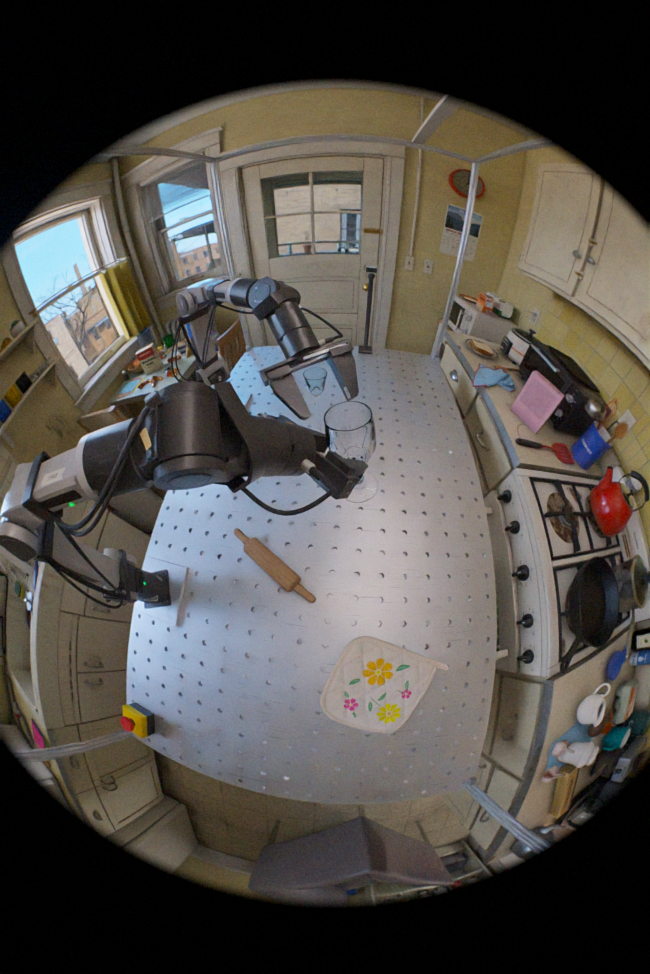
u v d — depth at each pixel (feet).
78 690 1.093
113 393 3.718
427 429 2.243
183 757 0.771
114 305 2.616
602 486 1.459
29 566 1.141
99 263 1.704
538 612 1.352
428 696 1.139
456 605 1.450
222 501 1.862
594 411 1.316
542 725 0.747
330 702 1.137
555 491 1.807
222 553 1.650
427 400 2.471
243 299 0.960
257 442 0.594
